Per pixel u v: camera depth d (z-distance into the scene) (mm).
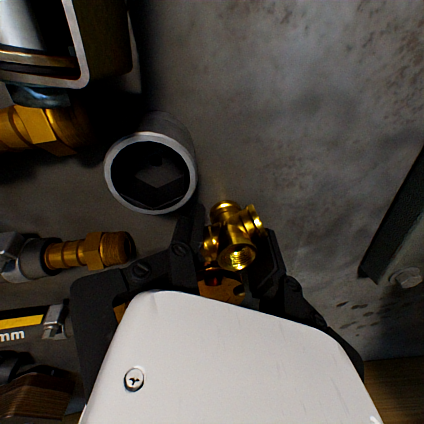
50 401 272
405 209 177
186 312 78
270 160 152
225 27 107
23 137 104
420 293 291
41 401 265
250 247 132
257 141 143
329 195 176
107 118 123
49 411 268
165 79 116
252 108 130
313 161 156
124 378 62
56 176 140
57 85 53
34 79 53
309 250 215
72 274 195
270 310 131
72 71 60
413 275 197
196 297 85
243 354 73
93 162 137
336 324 322
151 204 113
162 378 59
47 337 182
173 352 65
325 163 158
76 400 373
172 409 55
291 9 106
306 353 84
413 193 169
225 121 133
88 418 53
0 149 107
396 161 164
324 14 109
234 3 102
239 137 140
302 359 81
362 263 233
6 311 208
